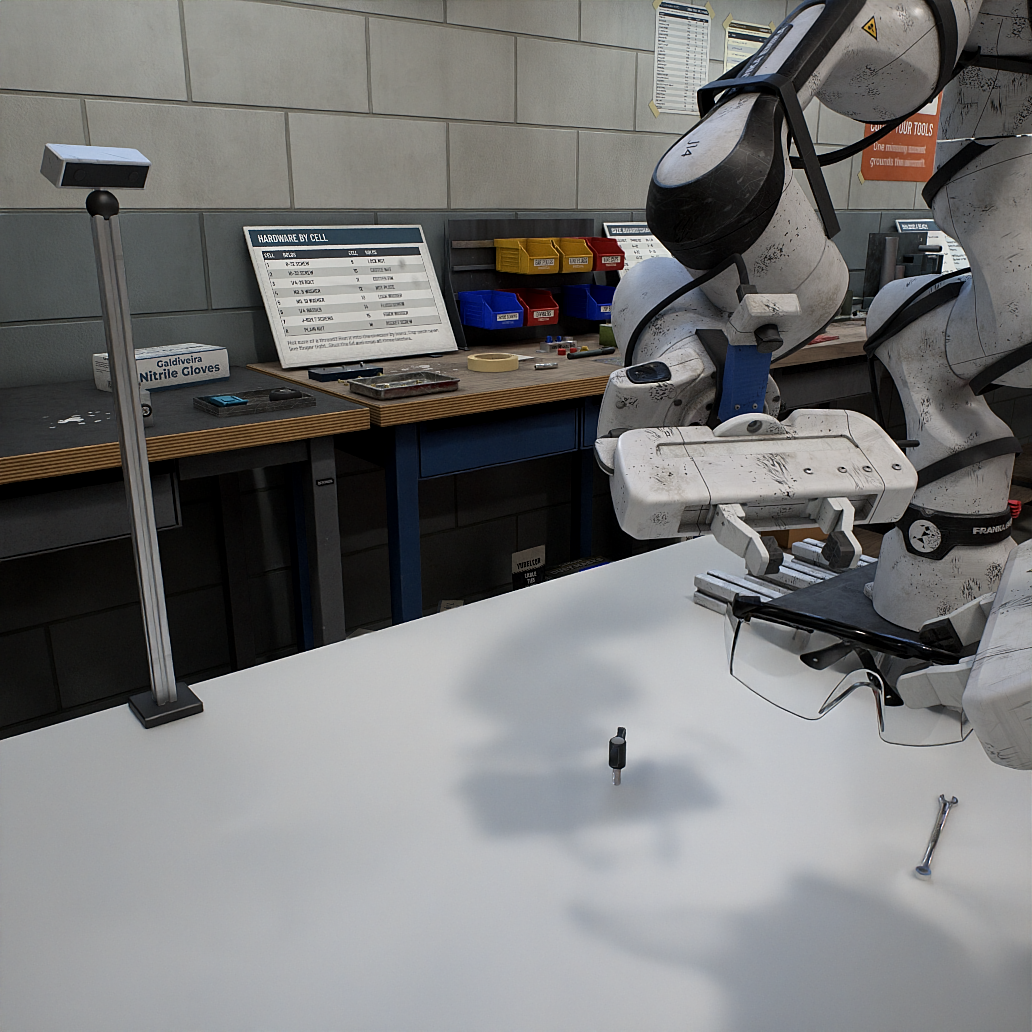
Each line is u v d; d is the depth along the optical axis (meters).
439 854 0.777
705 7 2.644
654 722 0.978
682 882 0.745
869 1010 0.625
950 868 0.760
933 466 1.036
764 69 0.676
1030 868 0.760
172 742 0.942
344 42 2.050
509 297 2.306
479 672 1.084
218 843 0.791
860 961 0.666
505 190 2.389
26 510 1.370
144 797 0.854
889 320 1.050
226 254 2.004
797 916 0.709
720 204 0.623
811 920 0.704
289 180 2.048
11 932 0.694
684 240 0.645
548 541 2.765
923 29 0.719
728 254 0.648
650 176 2.670
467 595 2.627
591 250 2.388
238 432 1.486
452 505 2.522
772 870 0.758
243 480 2.147
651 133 2.635
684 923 0.702
